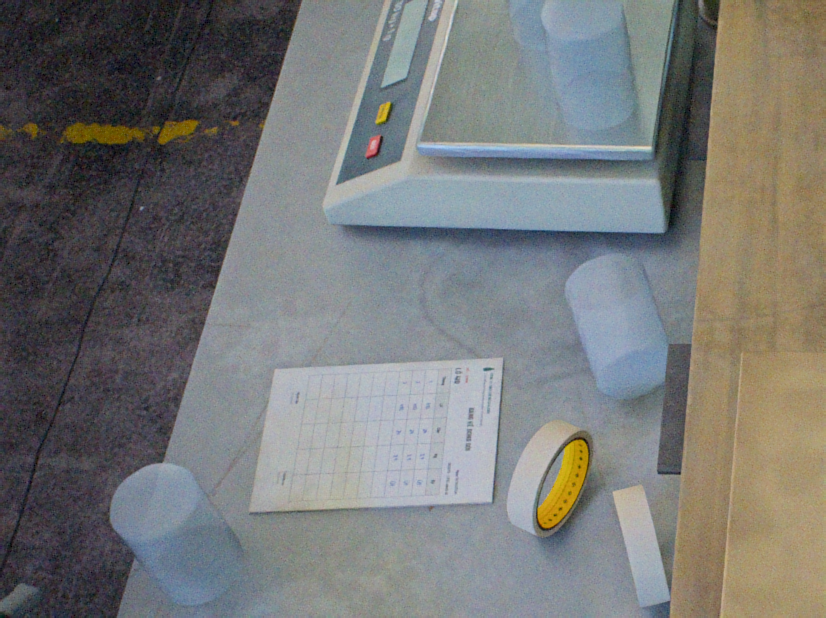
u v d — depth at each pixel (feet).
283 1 9.476
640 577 3.821
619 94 4.564
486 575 4.124
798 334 2.290
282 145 5.089
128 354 8.019
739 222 2.420
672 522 4.169
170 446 4.445
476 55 4.707
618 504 3.867
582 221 4.670
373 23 5.388
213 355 4.619
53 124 9.030
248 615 4.115
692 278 4.636
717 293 2.345
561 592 4.078
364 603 4.107
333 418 4.441
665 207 4.608
